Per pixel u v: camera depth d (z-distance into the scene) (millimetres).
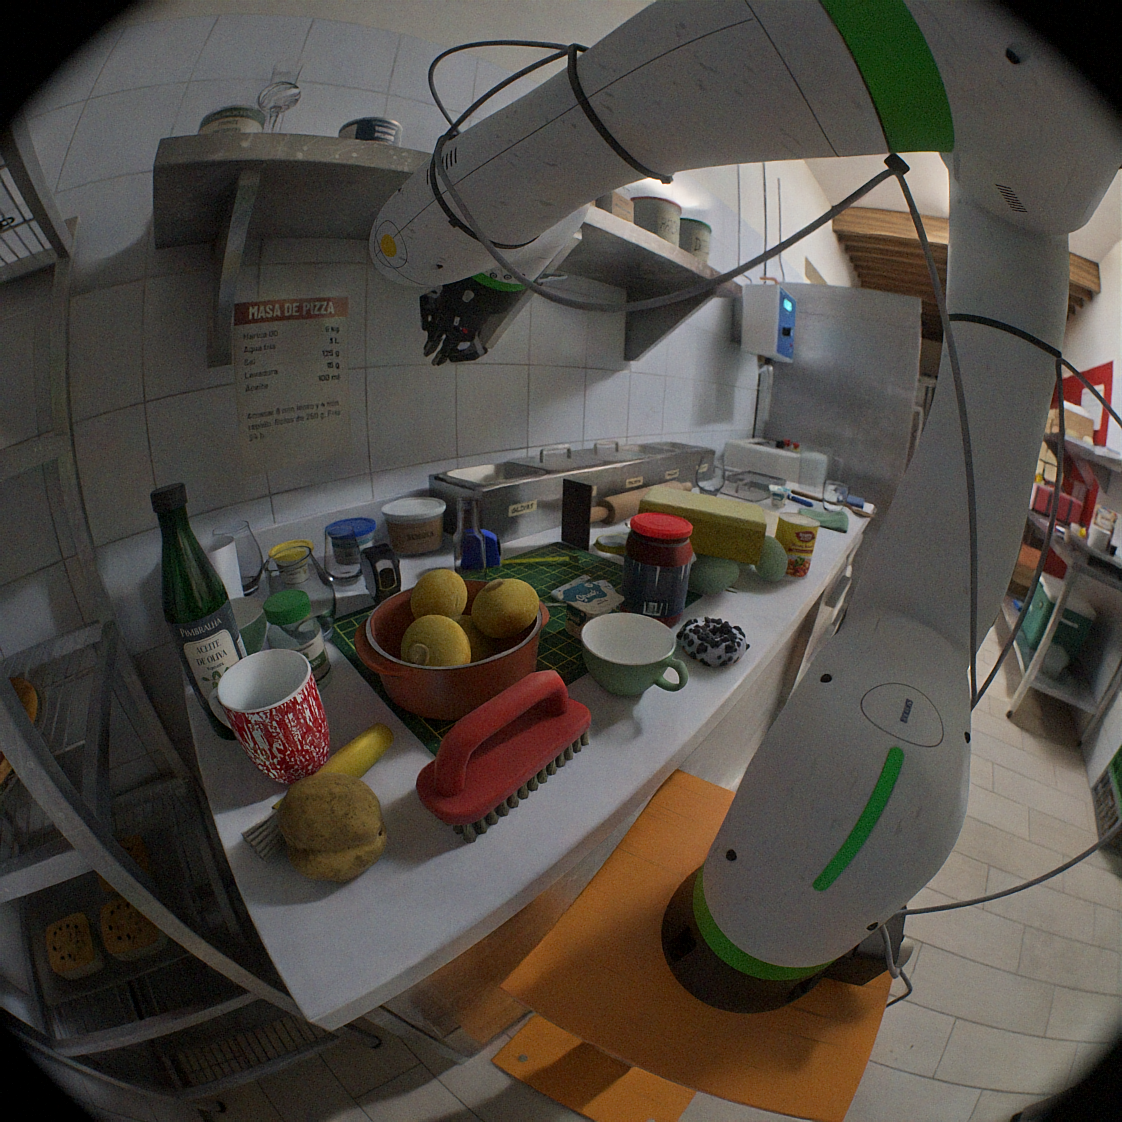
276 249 501
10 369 224
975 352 185
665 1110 430
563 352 1046
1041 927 507
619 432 1307
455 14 399
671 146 147
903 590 259
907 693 180
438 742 374
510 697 315
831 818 145
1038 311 135
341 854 229
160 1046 230
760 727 1128
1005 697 1584
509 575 698
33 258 166
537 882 268
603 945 274
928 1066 324
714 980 216
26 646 344
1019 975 413
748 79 90
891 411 1671
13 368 228
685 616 605
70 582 408
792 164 1693
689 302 1025
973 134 60
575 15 549
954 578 227
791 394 2002
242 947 356
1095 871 537
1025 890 663
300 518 702
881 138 92
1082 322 1463
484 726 291
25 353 238
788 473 1656
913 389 1559
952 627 235
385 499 816
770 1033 185
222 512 604
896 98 65
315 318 605
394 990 188
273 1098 315
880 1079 357
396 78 446
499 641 511
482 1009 414
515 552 794
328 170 321
